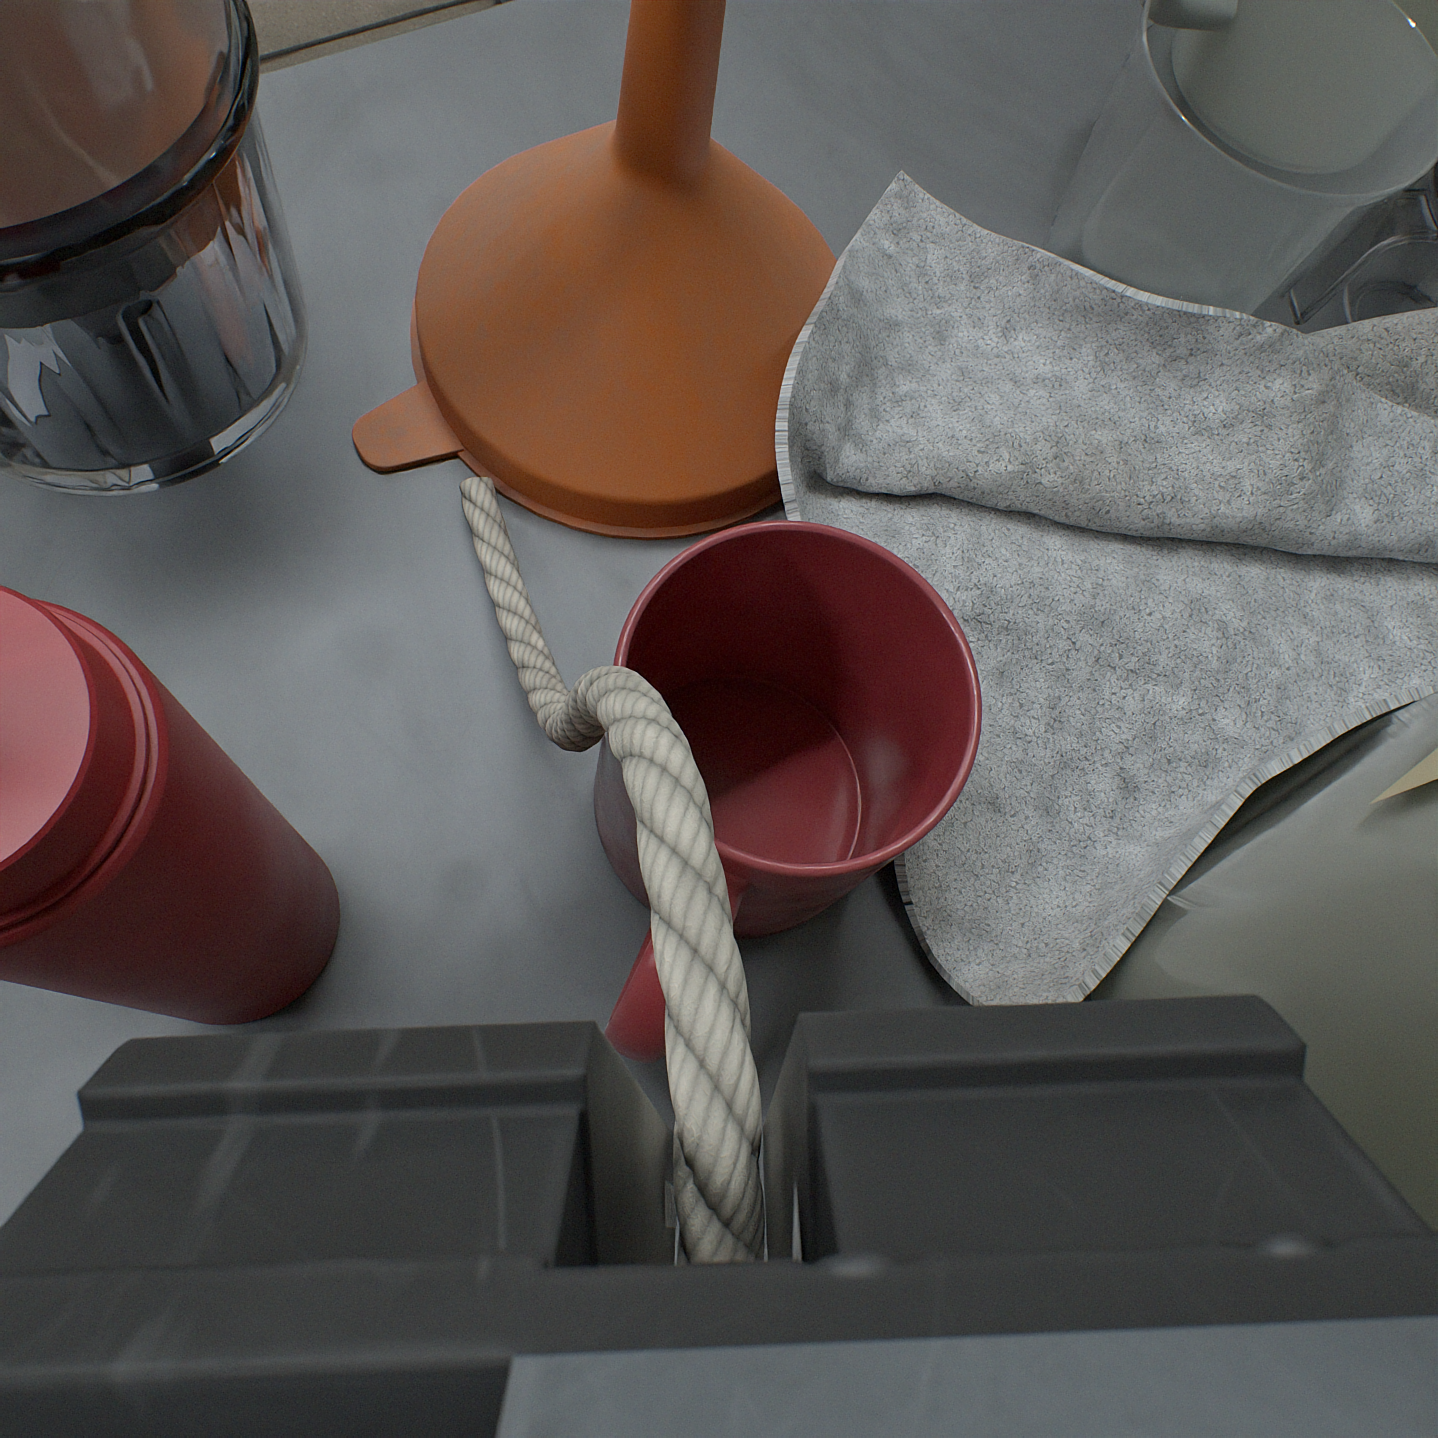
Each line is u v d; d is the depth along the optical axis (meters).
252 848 0.218
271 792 0.322
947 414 0.377
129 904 0.173
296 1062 0.060
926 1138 0.055
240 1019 0.291
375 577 0.348
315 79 0.406
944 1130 0.056
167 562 0.340
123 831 0.163
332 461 0.358
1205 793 0.360
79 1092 0.058
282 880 0.244
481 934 0.318
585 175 0.315
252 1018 0.296
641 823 0.155
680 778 0.157
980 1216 0.050
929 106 0.445
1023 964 0.319
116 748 0.159
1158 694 0.363
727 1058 0.134
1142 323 0.372
